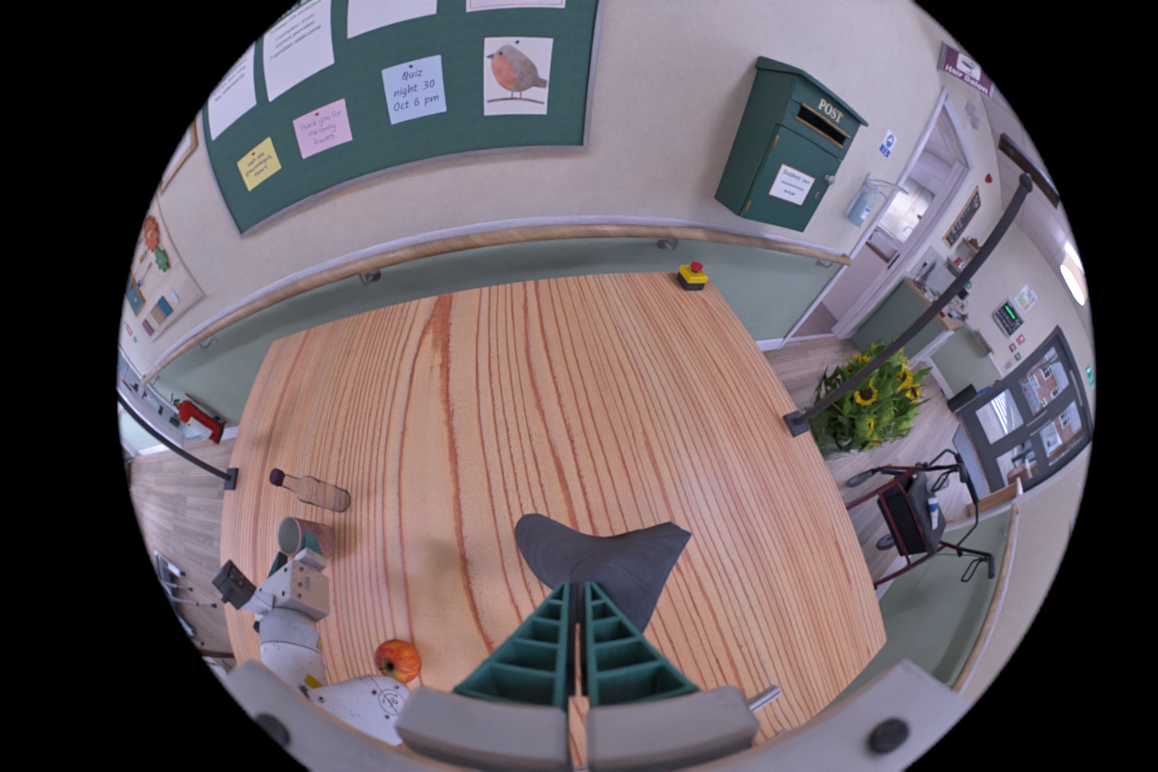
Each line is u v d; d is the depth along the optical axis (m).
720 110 0.505
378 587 0.280
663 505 0.435
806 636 0.296
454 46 0.250
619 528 0.406
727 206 0.720
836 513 0.441
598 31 0.295
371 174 0.410
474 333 0.595
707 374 0.610
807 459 0.512
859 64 0.275
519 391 0.526
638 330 0.660
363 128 0.313
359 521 0.331
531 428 0.486
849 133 0.418
